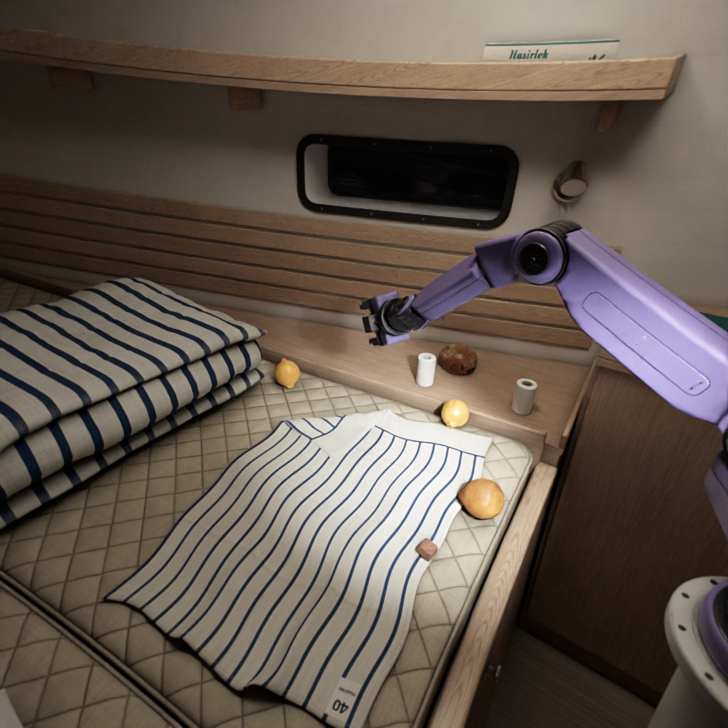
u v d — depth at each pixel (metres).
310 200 1.411
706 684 0.472
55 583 0.825
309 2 1.188
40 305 1.226
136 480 1.000
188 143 1.433
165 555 0.852
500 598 0.875
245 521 0.910
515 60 1.017
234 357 1.152
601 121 1.052
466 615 0.836
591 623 1.373
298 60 1.110
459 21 1.124
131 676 0.723
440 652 0.748
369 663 0.716
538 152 1.195
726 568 1.119
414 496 0.966
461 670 0.780
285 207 1.439
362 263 1.454
